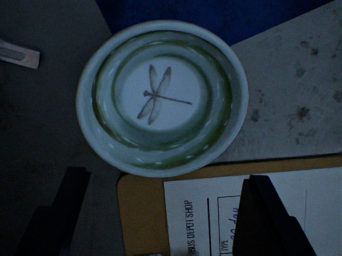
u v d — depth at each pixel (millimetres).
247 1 228
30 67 231
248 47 239
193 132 249
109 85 228
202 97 239
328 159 264
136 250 287
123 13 229
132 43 213
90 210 122
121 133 243
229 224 279
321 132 260
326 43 240
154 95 235
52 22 232
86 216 114
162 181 267
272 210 106
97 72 216
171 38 216
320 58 243
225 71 226
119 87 230
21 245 98
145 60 224
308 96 251
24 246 98
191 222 278
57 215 97
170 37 215
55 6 228
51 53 238
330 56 243
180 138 250
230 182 267
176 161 249
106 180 269
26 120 253
